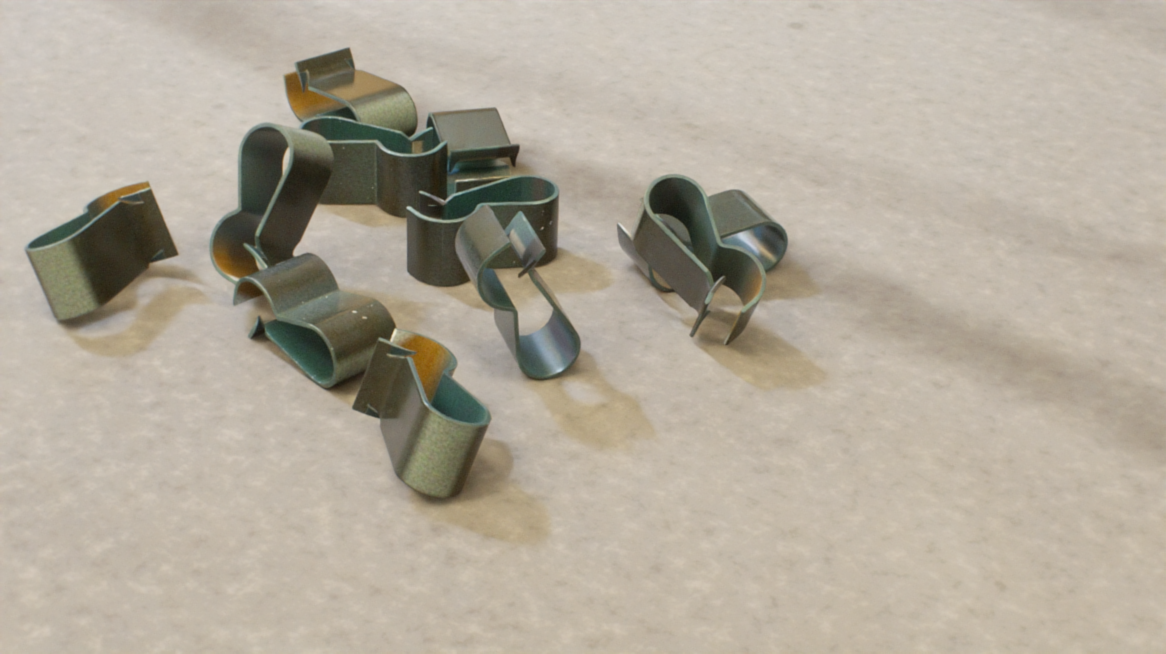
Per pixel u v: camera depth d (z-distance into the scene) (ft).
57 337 1.153
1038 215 1.319
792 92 1.454
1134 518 1.055
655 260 1.179
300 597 0.975
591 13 1.553
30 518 1.016
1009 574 1.012
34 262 1.145
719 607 0.982
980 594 0.998
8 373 1.121
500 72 1.461
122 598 0.969
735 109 1.428
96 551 0.997
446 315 1.189
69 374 1.123
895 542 1.030
